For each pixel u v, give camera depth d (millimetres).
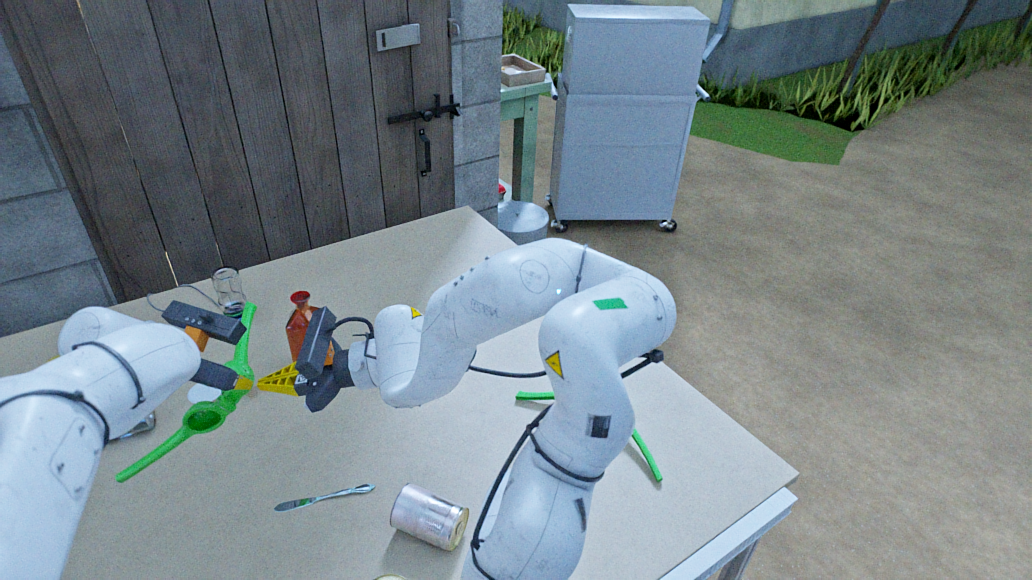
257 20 1471
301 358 868
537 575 613
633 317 587
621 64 2780
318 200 1801
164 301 1521
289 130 1651
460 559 996
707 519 1070
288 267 1658
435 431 1212
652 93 2868
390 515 998
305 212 1796
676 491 1115
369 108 1751
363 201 1892
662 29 2701
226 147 1575
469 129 2018
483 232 1840
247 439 1181
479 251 1753
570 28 2790
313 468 1132
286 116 1631
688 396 1311
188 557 985
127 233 1538
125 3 1307
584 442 594
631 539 1035
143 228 1555
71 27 1274
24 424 410
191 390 1277
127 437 1176
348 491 1086
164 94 1434
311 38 1563
